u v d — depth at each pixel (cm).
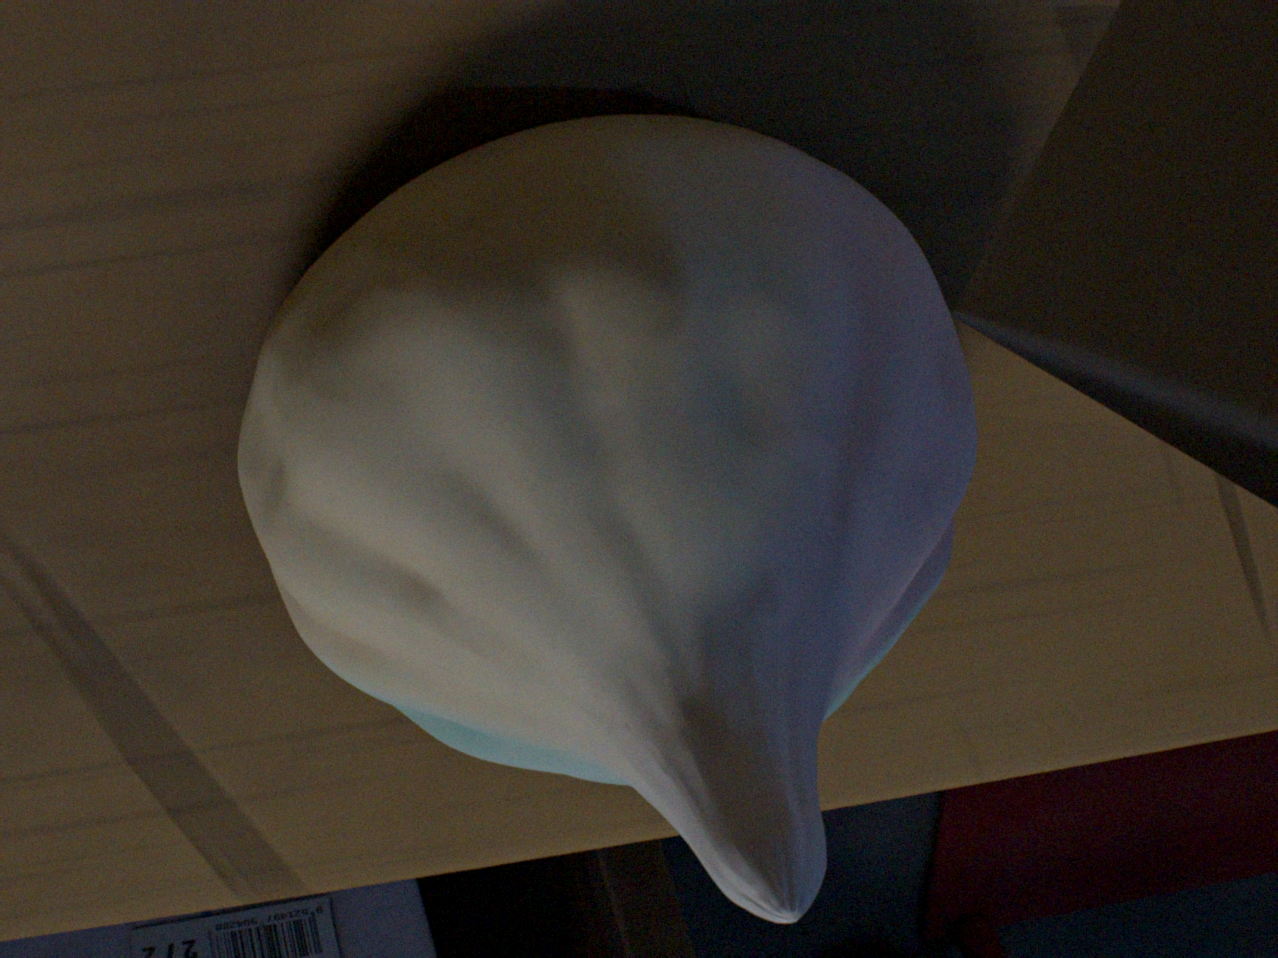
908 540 14.1
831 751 18.3
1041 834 165.5
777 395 13.4
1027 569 17.6
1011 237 7.1
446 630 13.7
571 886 154.3
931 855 165.6
